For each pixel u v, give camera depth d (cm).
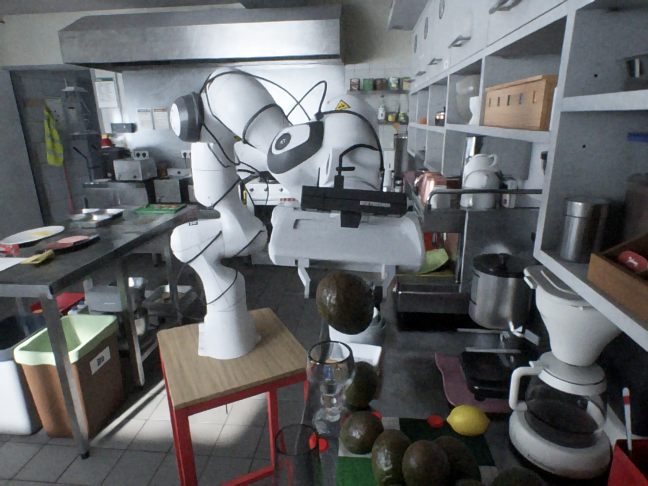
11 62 451.2
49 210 527.2
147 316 243.4
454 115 143.6
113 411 216.8
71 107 563.0
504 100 86.6
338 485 67.4
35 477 179.8
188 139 90.9
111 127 455.2
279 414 215.3
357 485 67.4
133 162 401.2
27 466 185.7
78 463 186.8
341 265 54.4
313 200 47.8
